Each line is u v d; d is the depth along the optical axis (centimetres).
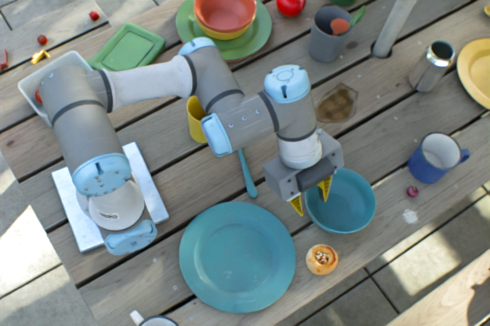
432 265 182.5
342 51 126.2
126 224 84.0
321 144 84.2
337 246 107.0
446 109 119.8
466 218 189.4
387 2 132.5
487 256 136.9
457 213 190.4
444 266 182.3
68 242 107.6
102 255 106.5
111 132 67.8
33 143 116.6
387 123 118.3
